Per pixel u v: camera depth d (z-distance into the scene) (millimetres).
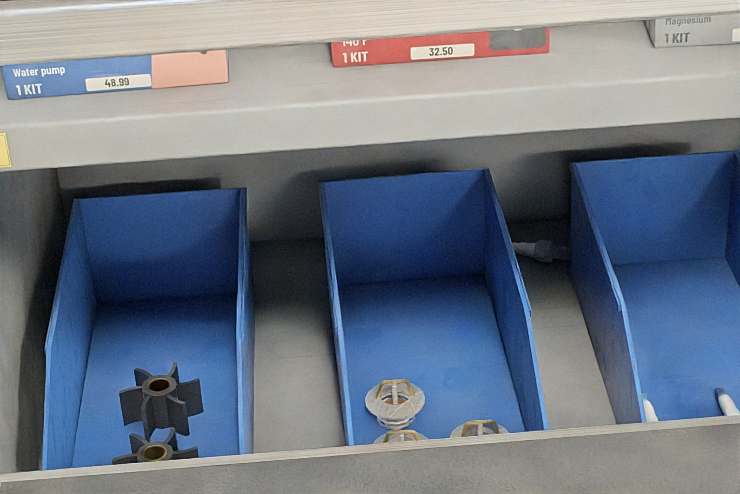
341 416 1228
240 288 1190
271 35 576
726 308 1315
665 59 951
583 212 1283
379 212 1331
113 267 1343
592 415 1215
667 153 1419
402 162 1405
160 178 1397
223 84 949
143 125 924
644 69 941
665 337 1286
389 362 1275
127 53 576
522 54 963
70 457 1188
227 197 1313
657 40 960
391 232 1343
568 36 982
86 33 571
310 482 703
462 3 575
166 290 1358
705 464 701
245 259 1225
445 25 579
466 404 1227
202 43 576
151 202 1312
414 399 1194
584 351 1282
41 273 1272
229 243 1337
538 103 934
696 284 1345
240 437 1102
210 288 1359
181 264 1345
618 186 1334
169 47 576
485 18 578
